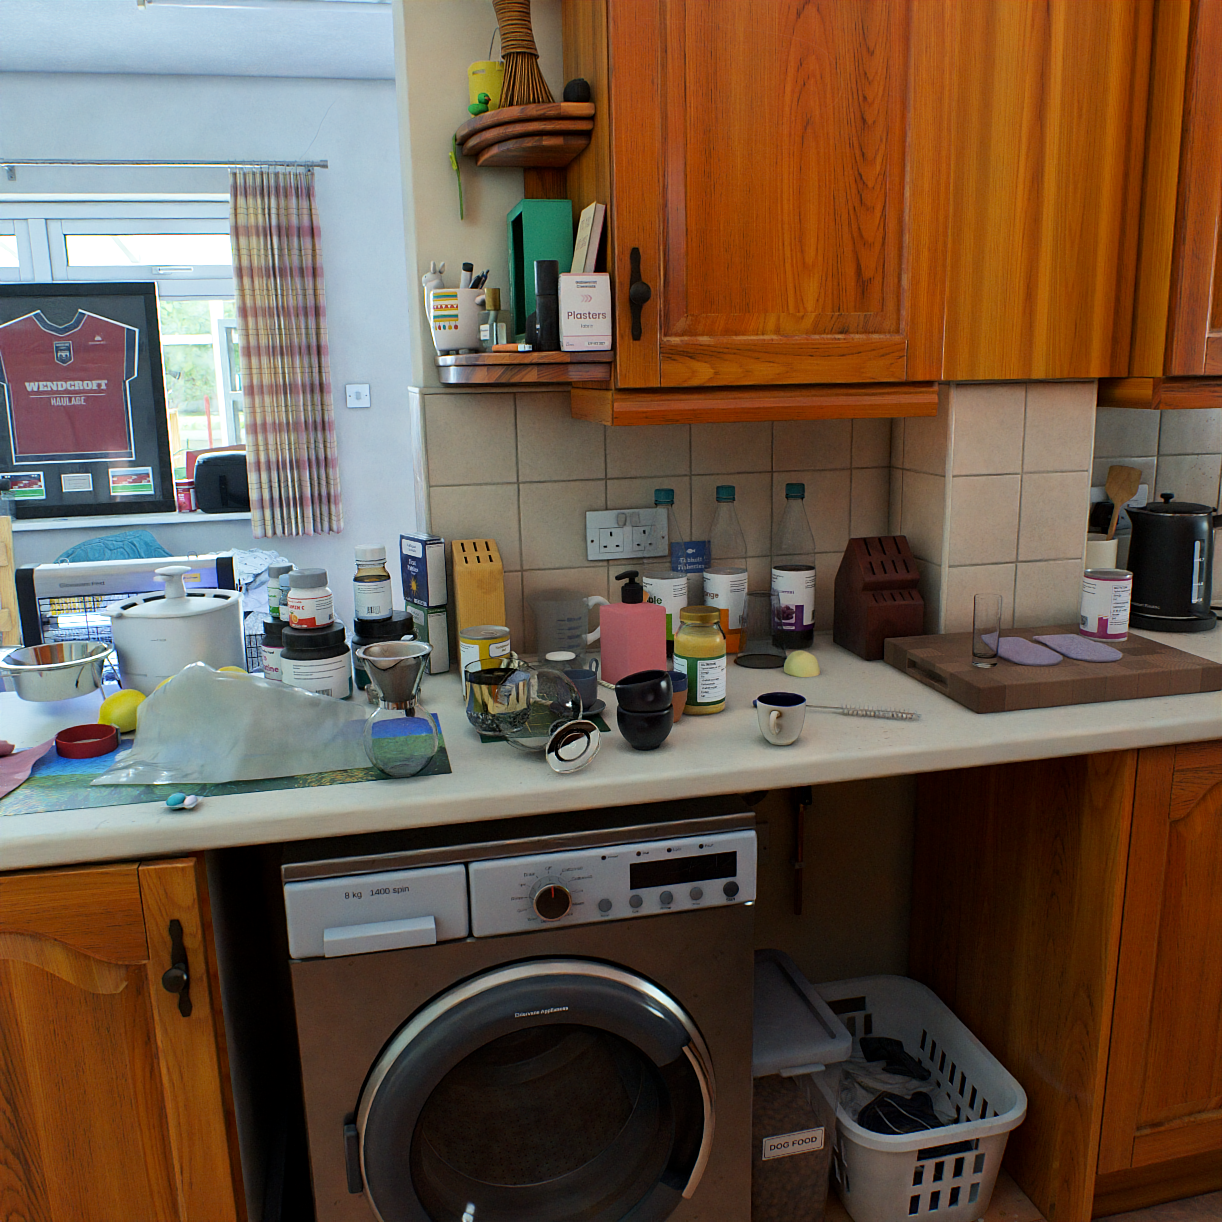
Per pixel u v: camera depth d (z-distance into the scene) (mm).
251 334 3934
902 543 1910
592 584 1948
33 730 1596
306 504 4129
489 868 1347
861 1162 1769
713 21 1480
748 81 1507
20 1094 1284
